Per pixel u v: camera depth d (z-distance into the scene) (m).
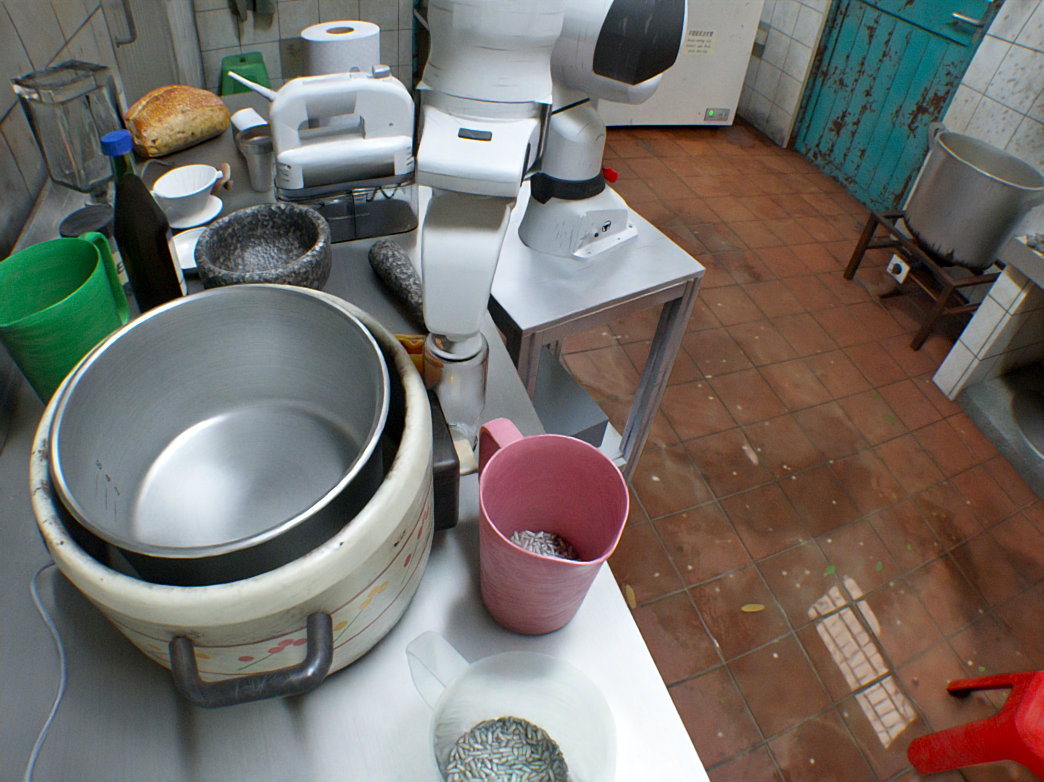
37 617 0.459
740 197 2.783
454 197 0.428
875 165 2.764
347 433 0.552
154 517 0.472
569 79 0.890
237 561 0.352
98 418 0.427
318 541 0.389
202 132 1.056
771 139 3.363
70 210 0.867
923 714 1.194
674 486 1.621
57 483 0.339
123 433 0.462
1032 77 1.896
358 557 0.364
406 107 0.791
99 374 0.424
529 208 1.083
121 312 0.647
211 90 2.820
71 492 0.341
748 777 1.104
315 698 0.453
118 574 0.321
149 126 0.985
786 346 2.058
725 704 1.217
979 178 1.749
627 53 0.414
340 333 0.480
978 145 1.987
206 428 0.542
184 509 0.482
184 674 0.317
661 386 1.319
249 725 0.430
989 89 2.045
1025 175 1.885
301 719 0.440
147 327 0.455
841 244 2.600
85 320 0.502
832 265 2.464
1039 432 1.754
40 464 0.364
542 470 0.497
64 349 0.497
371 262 0.805
